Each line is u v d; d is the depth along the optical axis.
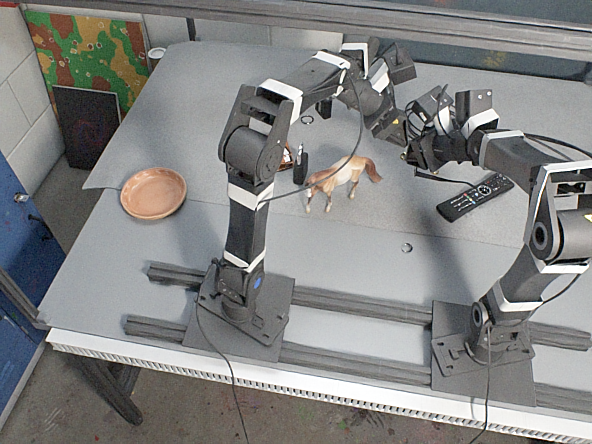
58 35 1.962
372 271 1.096
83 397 1.664
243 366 0.962
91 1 0.405
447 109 0.951
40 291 1.631
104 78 2.053
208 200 1.219
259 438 1.588
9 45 1.918
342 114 1.425
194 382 1.701
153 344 0.986
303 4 0.377
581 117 1.423
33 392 1.672
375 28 0.379
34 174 2.201
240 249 0.846
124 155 1.315
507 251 1.132
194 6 0.396
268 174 0.742
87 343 0.989
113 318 1.021
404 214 1.195
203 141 1.351
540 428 0.889
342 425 1.615
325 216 1.189
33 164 2.183
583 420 0.896
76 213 2.167
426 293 1.062
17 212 1.457
